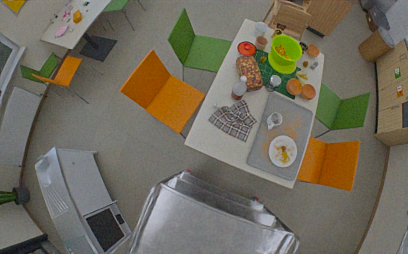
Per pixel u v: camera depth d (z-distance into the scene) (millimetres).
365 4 2096
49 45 1608
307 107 1053
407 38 1301
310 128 1023
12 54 1032
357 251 1333
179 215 784
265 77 1095
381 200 1419
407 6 1085
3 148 1165
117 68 1960
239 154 1000
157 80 1290
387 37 1365
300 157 974
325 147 1266
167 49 1993
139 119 1814
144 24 2107
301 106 1037
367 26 2187
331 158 1154
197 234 761
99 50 2023
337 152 1106
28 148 1752
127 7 2223
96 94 1894
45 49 1567
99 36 2108
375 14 1878
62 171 1040
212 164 1709
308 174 1225
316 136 1746
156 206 793
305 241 1491
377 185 1571
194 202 796
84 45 2068
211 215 783
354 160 903
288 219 1565
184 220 778
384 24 1900
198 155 1729
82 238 902
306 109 1034
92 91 1905
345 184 910
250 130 1027
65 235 898
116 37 2079
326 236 1483
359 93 1855
